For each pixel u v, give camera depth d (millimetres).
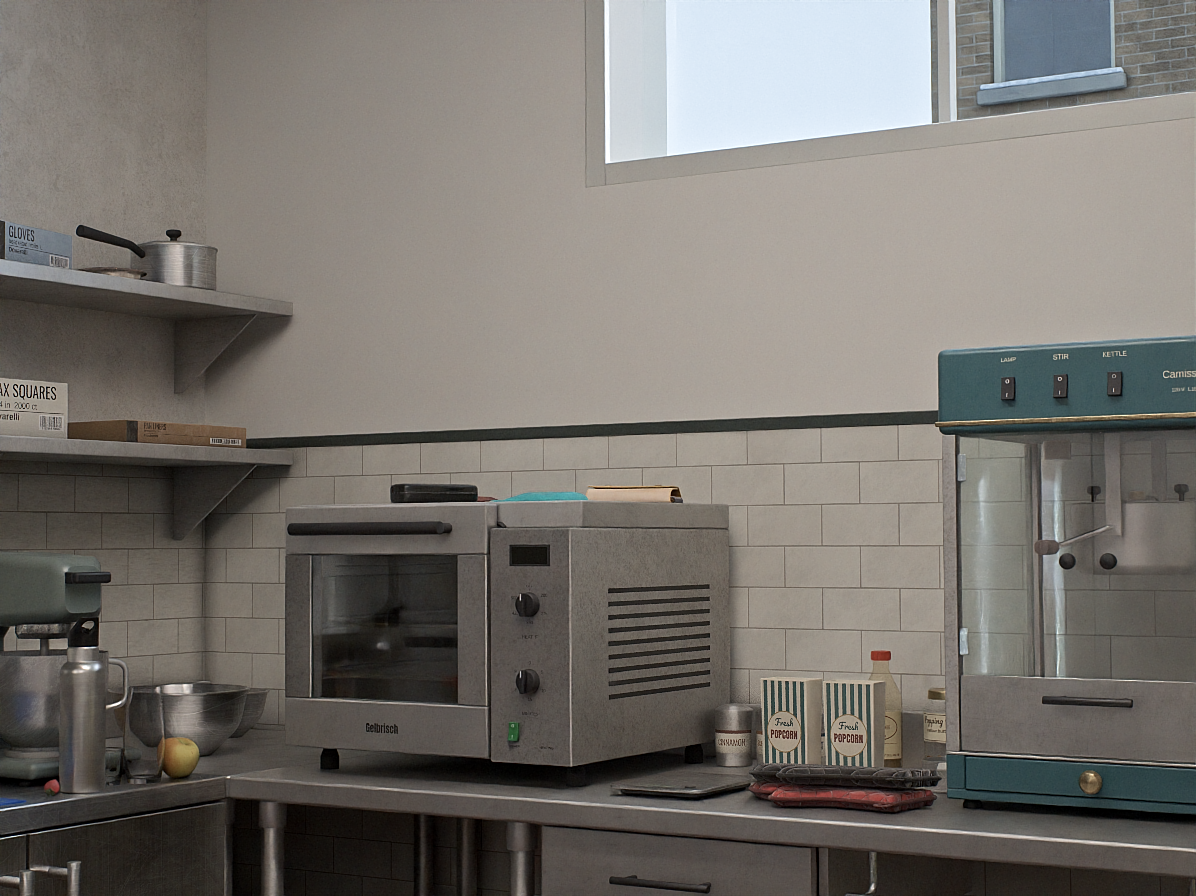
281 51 4441
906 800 3004
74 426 4039
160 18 4435
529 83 4089
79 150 4220
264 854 3523
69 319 4183
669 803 3117
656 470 3898
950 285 3594
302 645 3566
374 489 4259
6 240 3757
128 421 3970
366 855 4234
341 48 4351
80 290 3910
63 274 3811
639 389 3925
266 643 4400
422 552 3435
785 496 3750
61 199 4174
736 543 3801
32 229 3827
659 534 3528
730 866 3017
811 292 3738
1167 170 3397
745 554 3790
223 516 4479
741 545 3795
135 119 4361
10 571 3486
